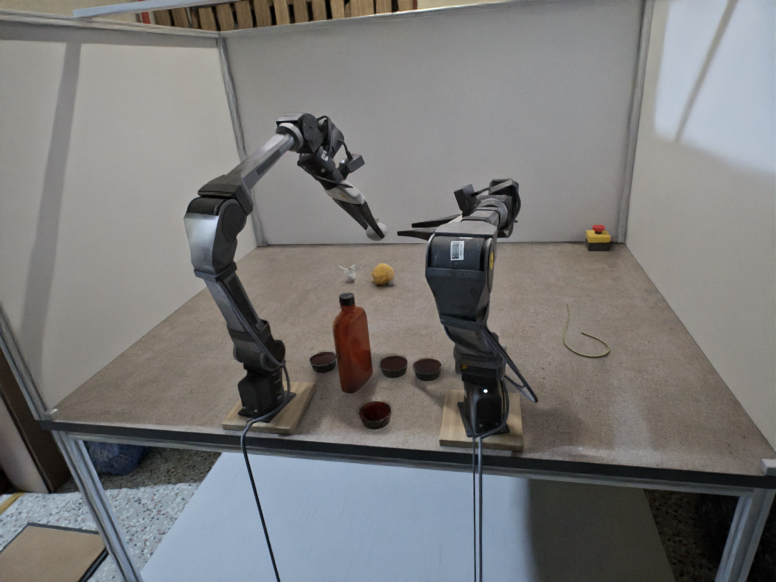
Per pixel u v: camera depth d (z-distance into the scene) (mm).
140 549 1640
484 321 644
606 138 1592
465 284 616
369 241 1903
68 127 1095
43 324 1037
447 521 1387
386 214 1843
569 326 1208
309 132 947
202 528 1429
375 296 1455
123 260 1261
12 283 969
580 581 1200
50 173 1051
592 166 1635
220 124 1708
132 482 1924
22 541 1694
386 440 887
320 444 900
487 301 645
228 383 1094
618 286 1391
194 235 791
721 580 894
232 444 944
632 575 1204
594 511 1380
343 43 1620
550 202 1711
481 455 809
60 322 1078
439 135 1686
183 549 1369
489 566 1254
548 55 1524
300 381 1079
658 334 1143
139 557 1613
